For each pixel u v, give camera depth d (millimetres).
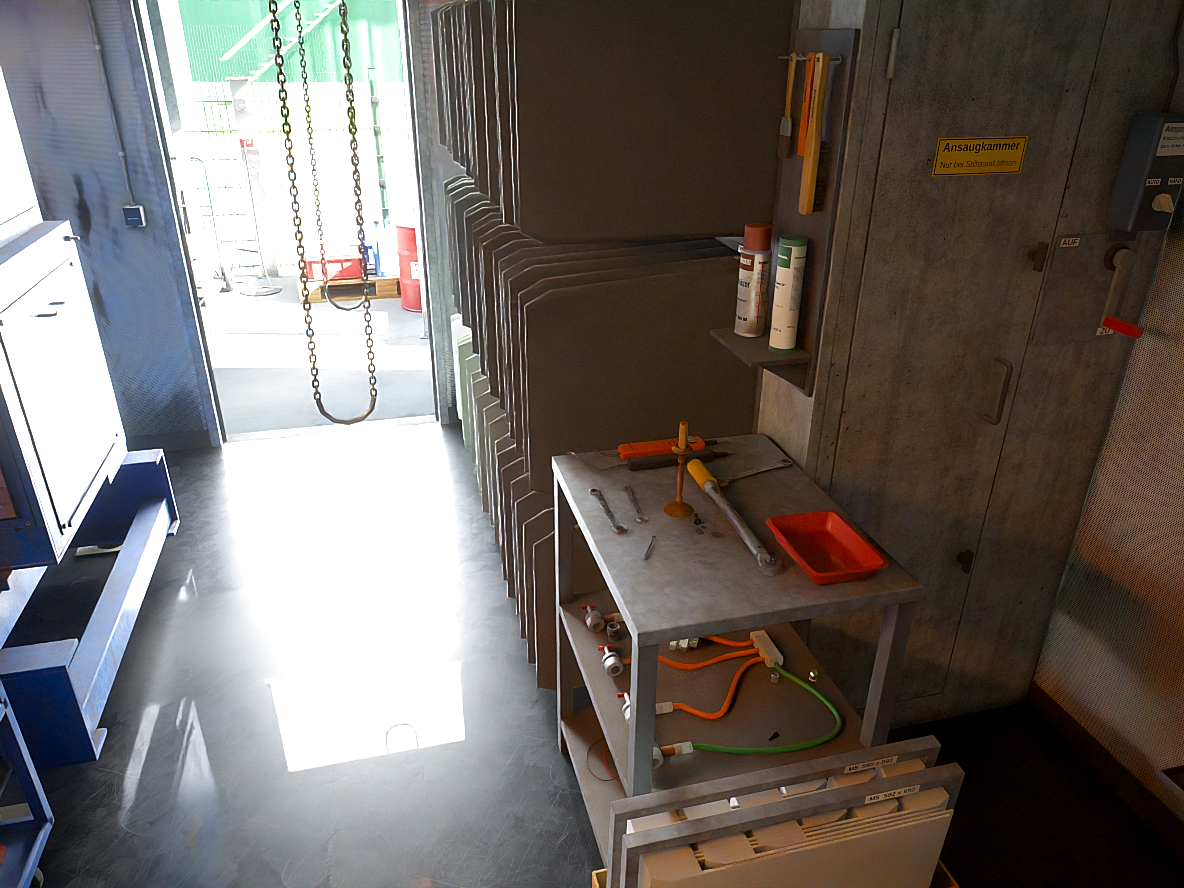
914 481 1939
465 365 3471
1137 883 1885
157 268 3482
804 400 1813
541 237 1792
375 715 2338
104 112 3205
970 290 1755
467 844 1967
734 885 1310
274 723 2309
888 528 1980
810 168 1581
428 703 2381
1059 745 2252
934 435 1896
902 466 1910
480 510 3351
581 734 2118
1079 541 2143
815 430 1809
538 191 1754
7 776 1939
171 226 3425
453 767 2173
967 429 1913
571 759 2070
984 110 1591
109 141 3250
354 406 4284
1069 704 2233
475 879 1885
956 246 1701
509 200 1929
